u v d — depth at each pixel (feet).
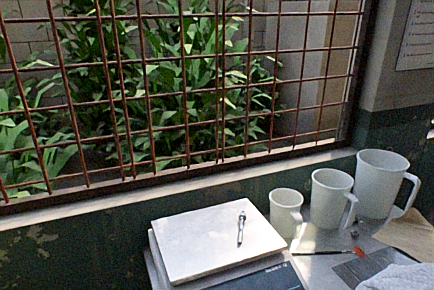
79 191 2.764
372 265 2.691
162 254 2.356
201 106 8.446
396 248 2.877
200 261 2.288
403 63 3.319
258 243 2.459
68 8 7.369
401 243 2.919
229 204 2.950
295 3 10.345
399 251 2.841
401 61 3.296
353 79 3.502
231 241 2.483
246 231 2.592
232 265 2.282
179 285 2.196
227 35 8.436
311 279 2.575
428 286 2.304
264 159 3.420
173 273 2.185
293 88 11.277
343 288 2.487
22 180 6.872
